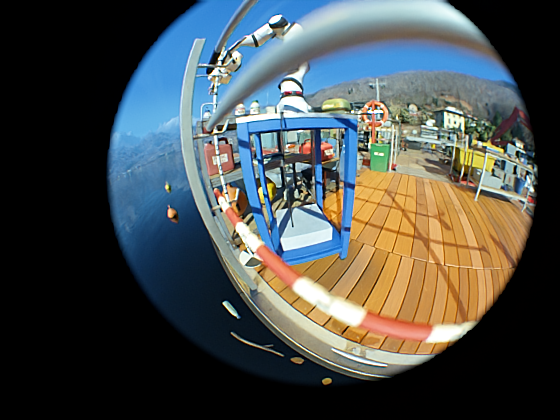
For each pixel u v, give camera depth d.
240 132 0.356
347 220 0.625
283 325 0.309
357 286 0.540
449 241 0.658
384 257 0.713
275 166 0.979
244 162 0.389
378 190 1.716
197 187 0.286
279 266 0.164
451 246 0.604
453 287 0.298
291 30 0.390
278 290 0.513
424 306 0.292
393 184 1.888
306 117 0.423
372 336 0.232
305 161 1.530
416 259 0.632
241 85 0.077
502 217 0.480
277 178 2.882
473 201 1.053
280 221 0.767
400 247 0.766
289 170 4.594
